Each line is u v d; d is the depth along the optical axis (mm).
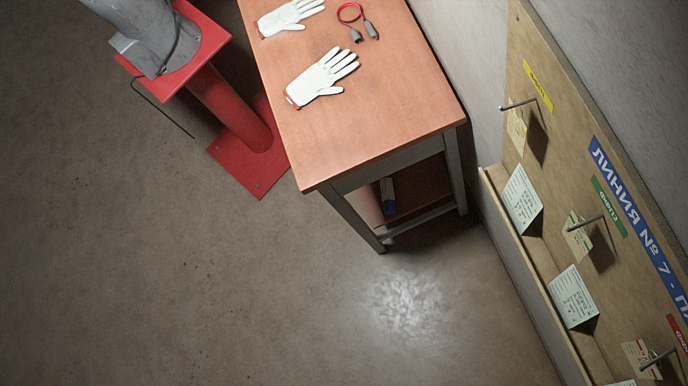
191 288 2023
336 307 2003
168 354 1943
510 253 1729
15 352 1938
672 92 388
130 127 2250
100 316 1986
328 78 1312
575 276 901
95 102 2296
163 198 2141
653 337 651
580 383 1505
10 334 1960
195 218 2113
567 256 915
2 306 1996
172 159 2197
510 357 1948
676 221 481
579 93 540
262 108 2251
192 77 1577
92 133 2245
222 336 1967
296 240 2083
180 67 1453
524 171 942
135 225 2105
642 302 635
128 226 2104
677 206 466
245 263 2055
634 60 421
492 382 1922
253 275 2040
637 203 520
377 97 1310
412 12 1441
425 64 1339
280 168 2162
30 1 2499
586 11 460
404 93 1313
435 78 1326
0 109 2294
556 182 774
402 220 2106
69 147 2224
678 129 405
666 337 604
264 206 2127
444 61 1303
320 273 2043
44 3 2493
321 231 2094
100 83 2329
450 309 2002
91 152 2214
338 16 1391
